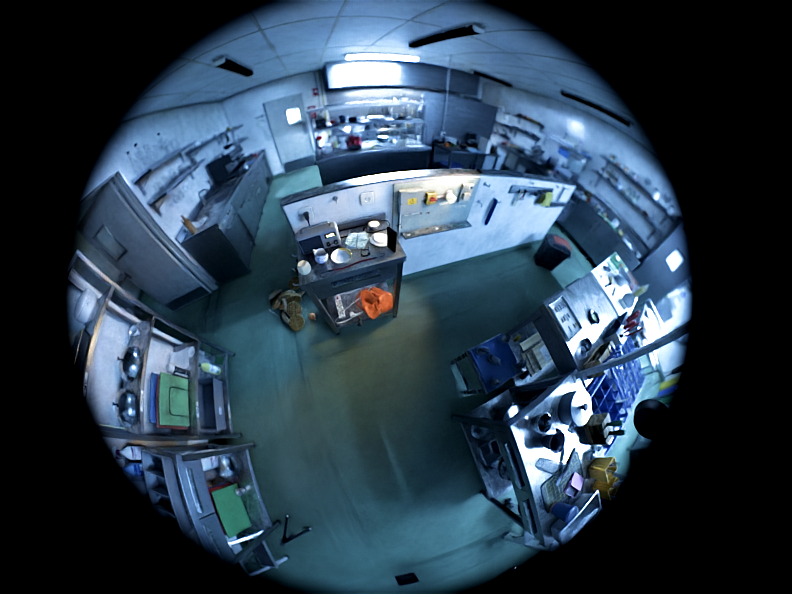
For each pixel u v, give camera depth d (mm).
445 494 939
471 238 1804
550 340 894
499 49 655
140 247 1025
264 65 1062
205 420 1103
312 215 1078
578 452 397
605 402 545
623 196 1215
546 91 1348
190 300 1982
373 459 1164
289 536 615
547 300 962
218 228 1568
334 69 1815
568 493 281
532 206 1601
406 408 1395
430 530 738
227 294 2075
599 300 850
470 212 1474
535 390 1008
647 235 1032
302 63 1471
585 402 468
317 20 410
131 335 593
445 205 1325
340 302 1738
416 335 1745
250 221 2415
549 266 2080
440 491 962
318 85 2462
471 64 1472
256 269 2279
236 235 1949
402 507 902
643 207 955
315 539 675
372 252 1106
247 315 1902
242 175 2275
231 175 2194
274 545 551
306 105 2794
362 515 863
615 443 667
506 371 1060
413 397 1442
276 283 2132
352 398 1454
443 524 761
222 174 2097
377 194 1110
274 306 1852
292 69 1661
